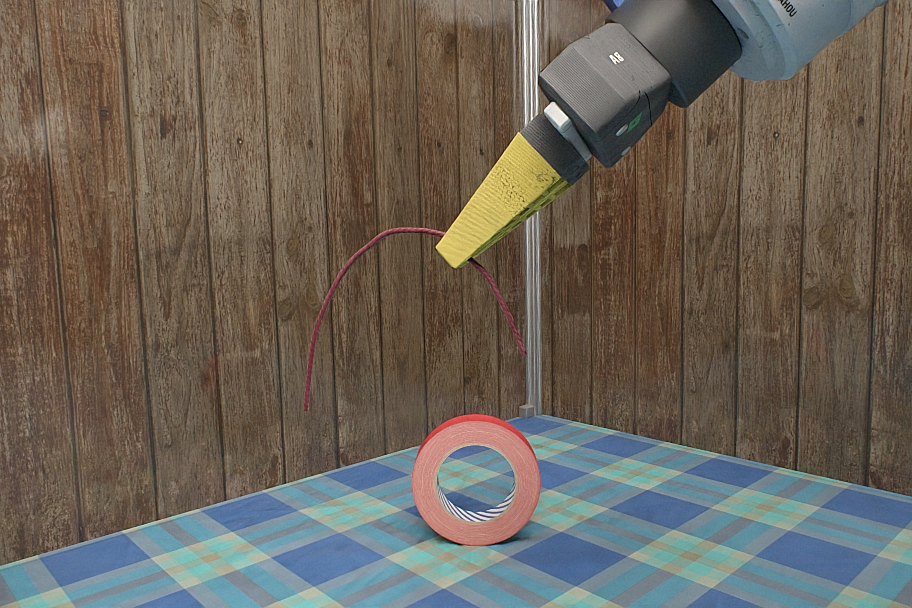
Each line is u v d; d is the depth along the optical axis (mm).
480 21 1030
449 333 1027
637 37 277
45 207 660
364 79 897
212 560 654
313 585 602
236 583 609
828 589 575
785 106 828
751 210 869
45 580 623
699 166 914
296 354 854
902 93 739
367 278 920
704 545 661
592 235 1050
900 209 750
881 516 717
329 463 897
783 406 862
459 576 612
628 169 994
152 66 718
